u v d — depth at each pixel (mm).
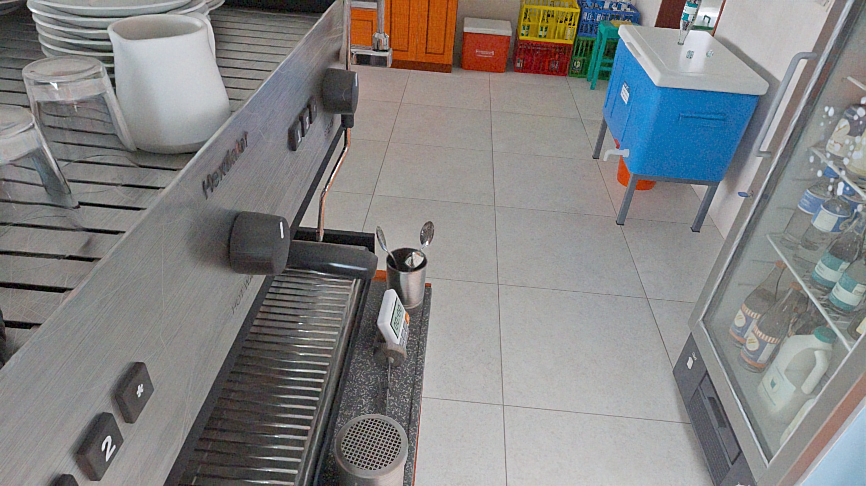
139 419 263
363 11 3981
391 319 756
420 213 2648
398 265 856
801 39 2186
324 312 691
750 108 2291
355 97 582
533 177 3010
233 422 556
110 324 232
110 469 242
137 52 309
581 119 3705
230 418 558
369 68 4233
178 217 283
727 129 2350
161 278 271
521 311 2138
